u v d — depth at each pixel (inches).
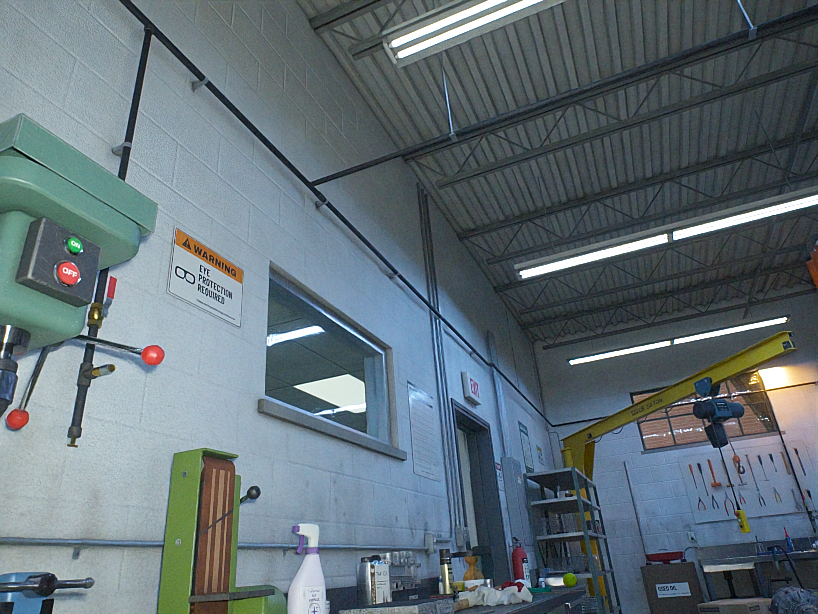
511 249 242.12
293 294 101.31
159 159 74.12
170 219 73.35
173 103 79.55
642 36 145.94
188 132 81.15
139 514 58.41
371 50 124.73
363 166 104.44
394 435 124.95
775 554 227.71
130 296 64.19
